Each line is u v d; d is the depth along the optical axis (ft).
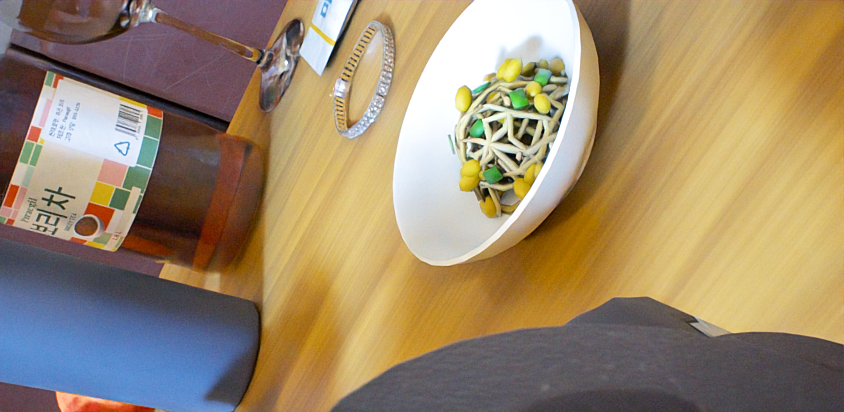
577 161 0.743
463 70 0.978
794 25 0.643
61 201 1.515
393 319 1.062
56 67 3.109
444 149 0.985
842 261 0.548
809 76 0.616
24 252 1.314
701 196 0.673
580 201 0.805
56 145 1.485
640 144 0.755
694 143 0.697
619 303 0.353
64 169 1.495
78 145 1.504
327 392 1.165
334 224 1.330
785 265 0.585
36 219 1.536
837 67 0.597
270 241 1.580
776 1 0.666
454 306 0.945
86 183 1.516
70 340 1.289
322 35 1.590
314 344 1.255
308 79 1.681
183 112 3.347
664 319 0.337
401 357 1.015
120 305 1.341
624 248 0.732
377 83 1.352
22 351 1.263
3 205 1.497
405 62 1.279
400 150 0.983
